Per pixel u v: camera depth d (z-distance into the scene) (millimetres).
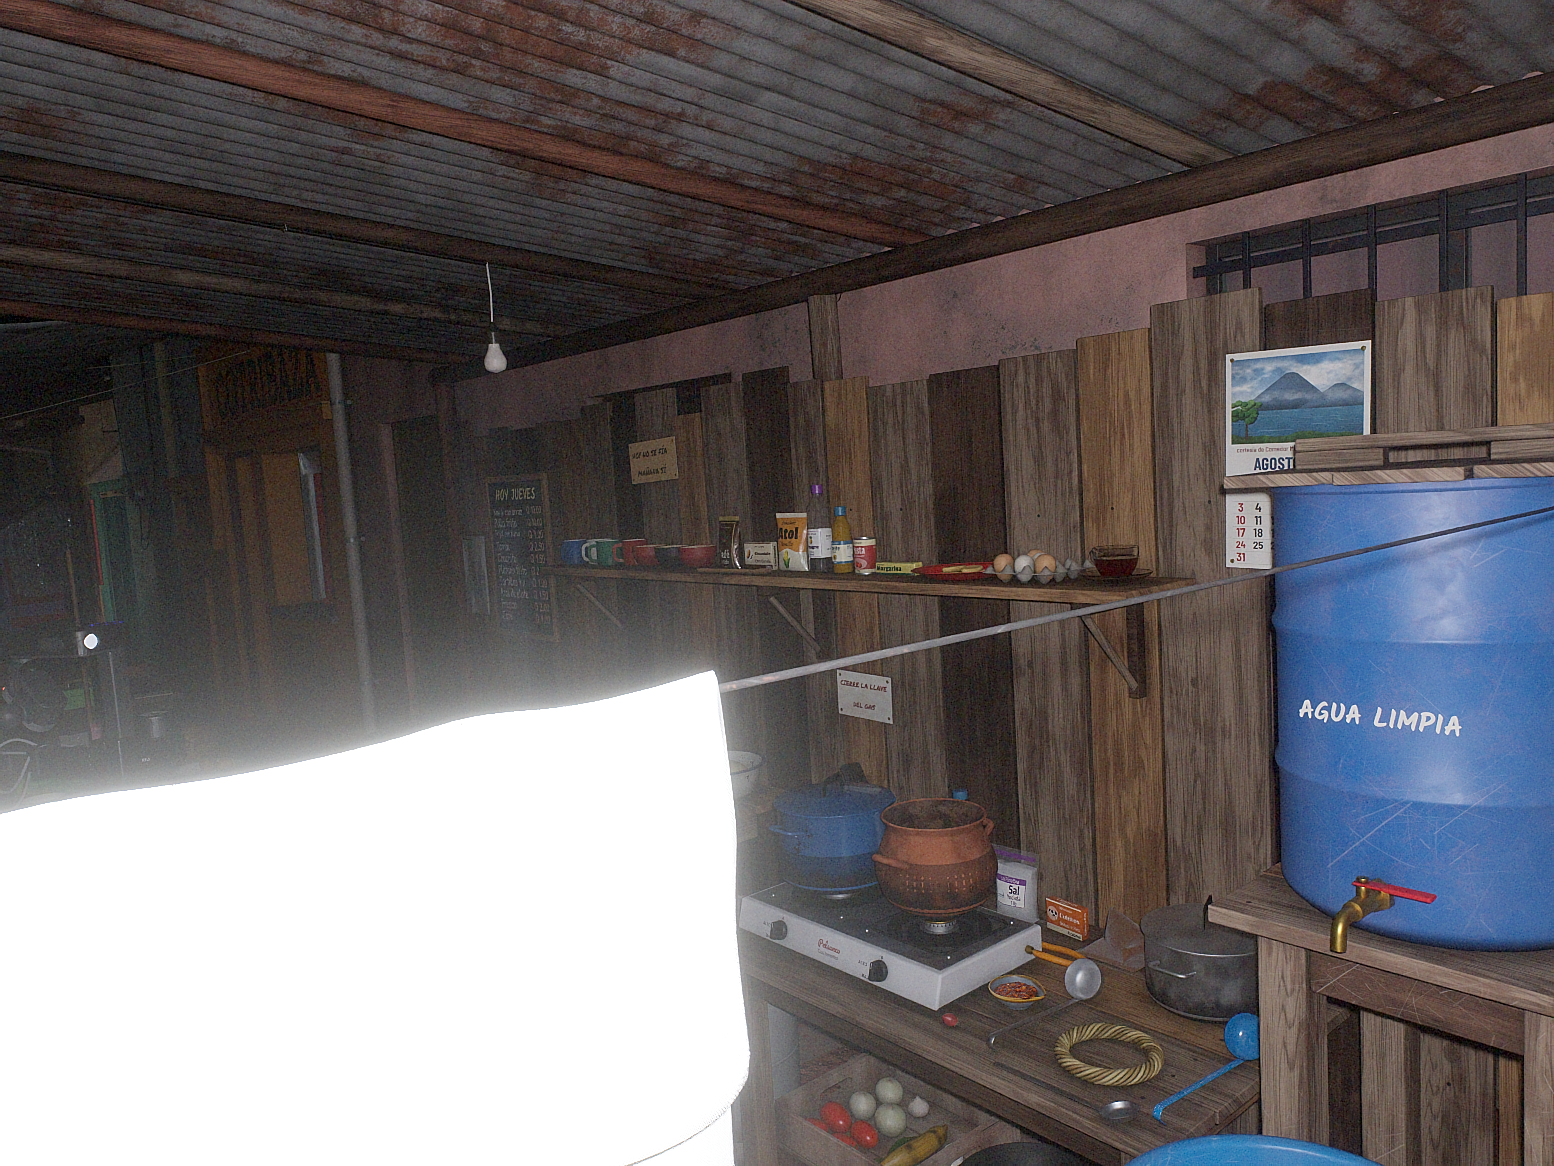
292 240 3025
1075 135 2221
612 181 2520
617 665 3913
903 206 2687
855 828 2346
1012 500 2549
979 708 2690
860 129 2177
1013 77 1775
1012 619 2587
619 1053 345
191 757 3919
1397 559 1325
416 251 2824
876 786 2520
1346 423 1975
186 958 276
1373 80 1914
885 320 3121
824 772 3145
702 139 2226
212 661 8982
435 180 2496
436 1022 313
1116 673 2394
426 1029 311
